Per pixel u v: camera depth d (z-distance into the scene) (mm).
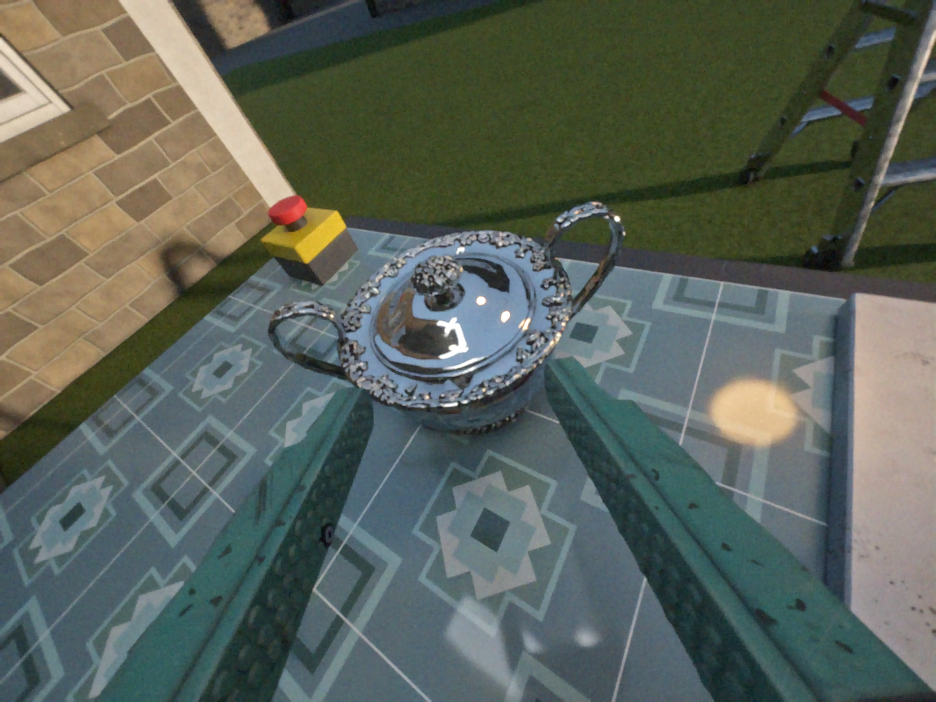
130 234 2082
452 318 182
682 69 2526
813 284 249
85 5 1722
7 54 1599
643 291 280
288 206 368
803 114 1287
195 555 239
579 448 95
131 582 239
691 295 266
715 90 2216
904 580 137
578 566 181
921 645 126
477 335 180
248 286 447
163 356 398
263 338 371
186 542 247
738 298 254
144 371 390
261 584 56
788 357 219
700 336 243
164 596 227
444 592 189
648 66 2713
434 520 213
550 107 2712
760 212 1482
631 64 2824
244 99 6543
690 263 289
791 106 1319
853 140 1607
